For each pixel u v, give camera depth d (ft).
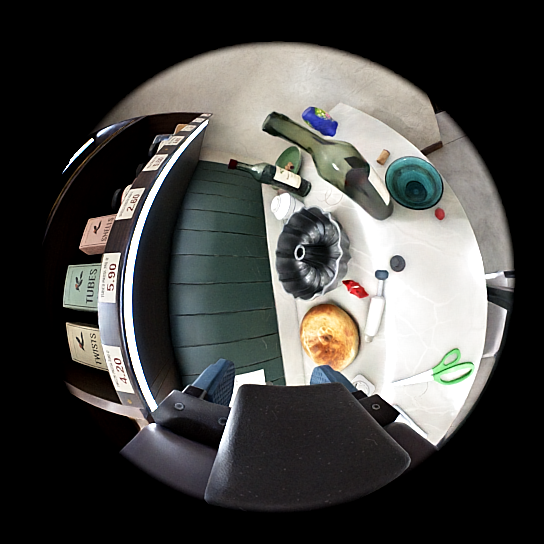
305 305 1.549
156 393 0.328
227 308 1.281
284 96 0.760
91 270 0.238
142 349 0.378
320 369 0.267
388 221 0.714
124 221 0.269
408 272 0.619
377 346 0.779
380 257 0.807
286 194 1.359
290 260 1.560
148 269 0.586
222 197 1.526
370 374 0.770
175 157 0.517
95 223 0.230
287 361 1.433
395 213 0.652
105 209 0.474
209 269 1.274
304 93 0.670
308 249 1.109
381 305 0.734
